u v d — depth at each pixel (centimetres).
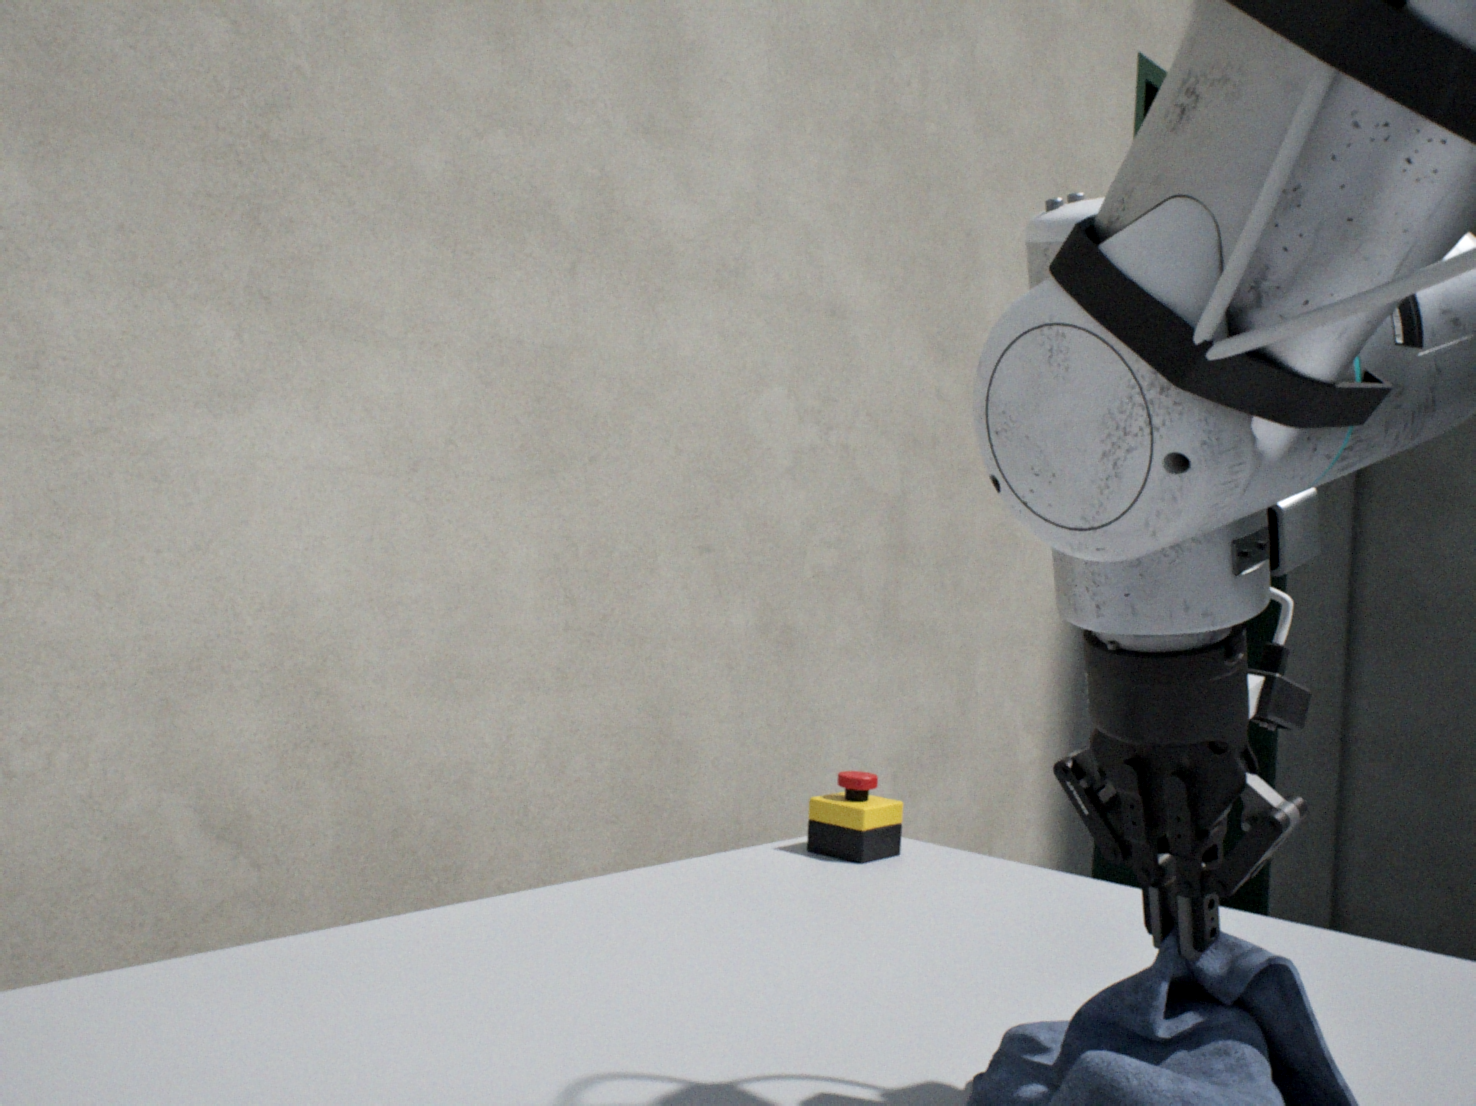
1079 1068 61.4
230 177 114.3
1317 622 336.7
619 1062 77.2
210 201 113.1
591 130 145.3
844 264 180.8
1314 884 343.6
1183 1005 70.6
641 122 150.9
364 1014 82.6
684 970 94.8
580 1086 73.5
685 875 122.4
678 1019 84.8
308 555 121.5
